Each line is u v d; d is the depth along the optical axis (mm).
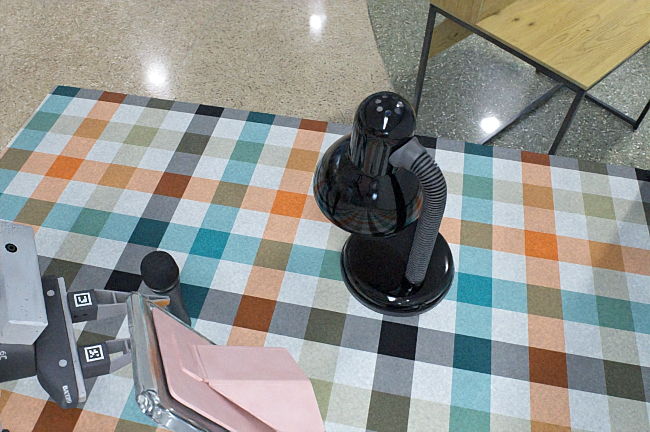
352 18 2899
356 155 666
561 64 1439
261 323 802
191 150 1027
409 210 718
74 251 880
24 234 379
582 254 884
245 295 832
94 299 456
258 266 865
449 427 709
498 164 1011
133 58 2663
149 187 968
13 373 394
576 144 2305
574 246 894
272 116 1089
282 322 804
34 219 920
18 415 711
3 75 2579
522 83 2564
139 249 883
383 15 2921
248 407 363
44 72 2593
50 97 1125
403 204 705
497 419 715
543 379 750
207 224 917
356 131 635
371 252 836
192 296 830
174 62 2643
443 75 2594
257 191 964
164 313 458
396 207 702
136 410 719
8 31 2819
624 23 1574
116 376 748
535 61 1463
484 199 957
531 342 785
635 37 1529
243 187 970
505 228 917
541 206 948
